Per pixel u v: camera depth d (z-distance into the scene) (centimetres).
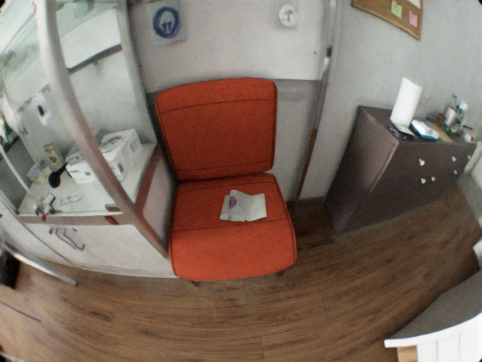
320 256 103.2
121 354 56.7
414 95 49.4
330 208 120.1
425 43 42.5
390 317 65.3
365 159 78.0
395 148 56.6
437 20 26.6
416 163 64.9
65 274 85.8
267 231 64.8
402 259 90.5
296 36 51.4
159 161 72.4
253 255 62.1
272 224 66.7
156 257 69.7
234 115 65.3
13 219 42.0
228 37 50.8
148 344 65.7
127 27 36.1
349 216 96.4
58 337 46.2
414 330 41.6
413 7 28.8
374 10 38.5
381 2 34.2
